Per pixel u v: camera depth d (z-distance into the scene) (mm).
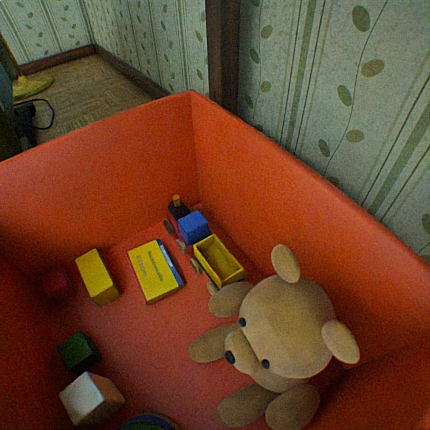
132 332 359
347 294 248
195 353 312
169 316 375
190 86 631
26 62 1172
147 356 337
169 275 402
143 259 422
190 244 417
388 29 219
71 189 340
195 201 510
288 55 340
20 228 328
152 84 812
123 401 287
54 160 300
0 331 242
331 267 255
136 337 355
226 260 398
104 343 348
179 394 303
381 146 286
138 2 646
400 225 306
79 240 406
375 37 232
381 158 293
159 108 339
